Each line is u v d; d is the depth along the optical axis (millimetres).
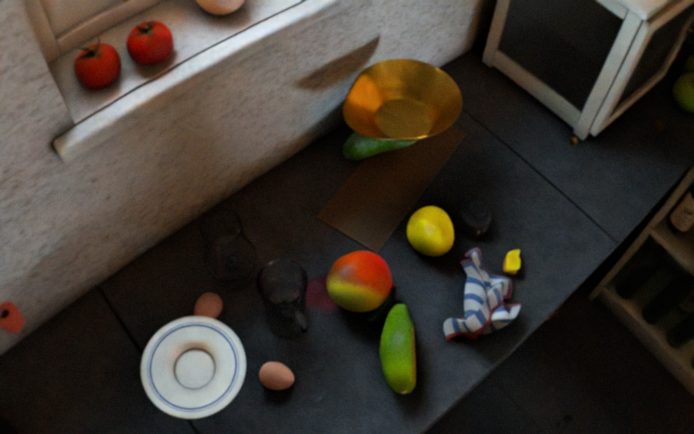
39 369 895
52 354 910
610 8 917
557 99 1162
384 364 863
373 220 1054
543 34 1093
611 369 1856
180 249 1017
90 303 959
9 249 769
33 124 658
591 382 1833
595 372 1851
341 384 906
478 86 1238
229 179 1044
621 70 983
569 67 1089
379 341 943
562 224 1065
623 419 1768
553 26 1086
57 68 761
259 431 865
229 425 867
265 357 924
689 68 1244
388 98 1027
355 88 970
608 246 1044
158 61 743
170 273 993
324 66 994
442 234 967
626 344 1902
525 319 968
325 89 1046
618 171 1136
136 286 979
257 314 961
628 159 1154
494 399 1804
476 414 1779
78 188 794
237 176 1054
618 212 1084
